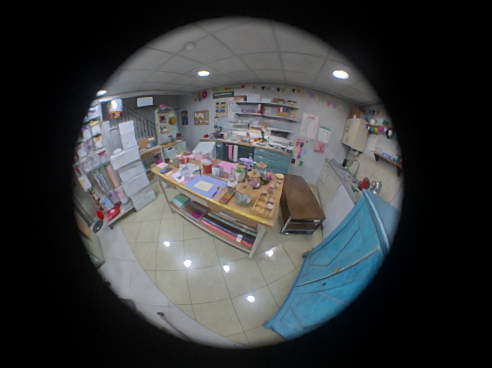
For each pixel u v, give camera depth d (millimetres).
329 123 1664
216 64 1067
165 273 837
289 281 856
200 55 741
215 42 512
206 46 566
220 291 789
